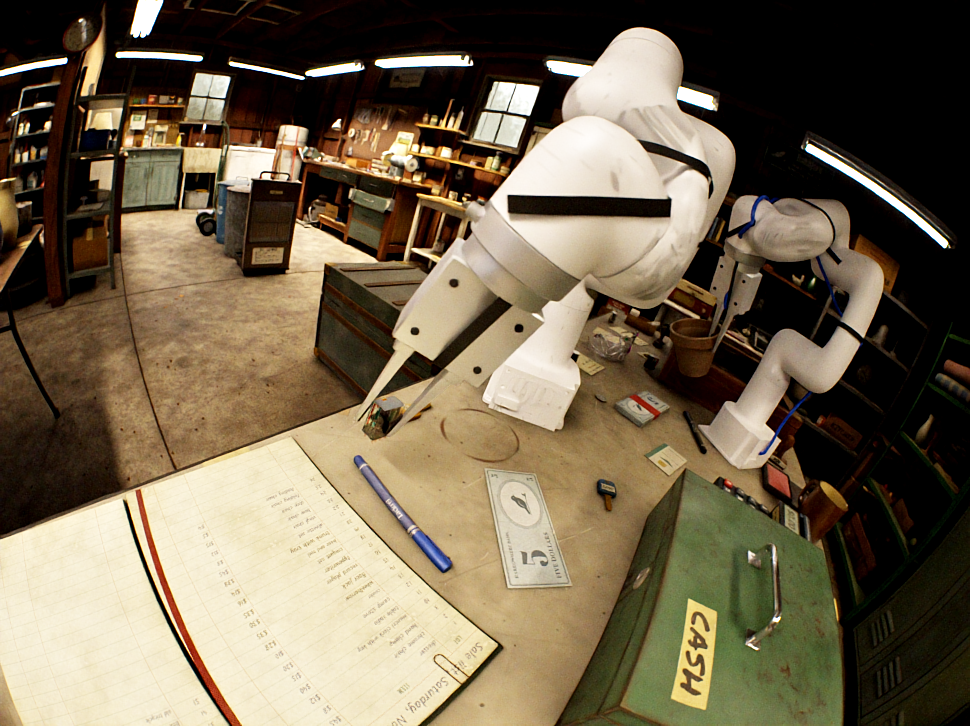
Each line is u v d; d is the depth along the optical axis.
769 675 0.146
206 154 3.506
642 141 0.201
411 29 3.543
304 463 0.323
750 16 1.617
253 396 1.399
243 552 0.220
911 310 1.338
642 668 0.158
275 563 0.224
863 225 1.709
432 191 3.412
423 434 0.444
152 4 0.864
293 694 0.145
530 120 3.032
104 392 1.007
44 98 1.197
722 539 0.280
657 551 0.286
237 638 0.161
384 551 0.272
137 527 0.185
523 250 0.193
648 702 0.137
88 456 0.757
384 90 4.023
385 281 1.608
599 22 2.412
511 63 3.031
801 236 0.384
